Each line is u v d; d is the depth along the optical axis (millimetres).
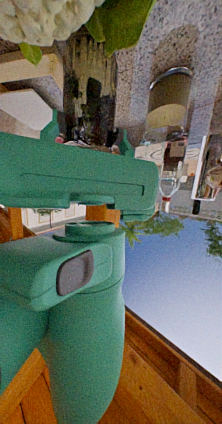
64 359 86
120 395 517
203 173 427
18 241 85
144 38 145
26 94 230
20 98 242
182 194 7534
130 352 593
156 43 149
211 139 404
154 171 151
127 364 552
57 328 94
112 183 132
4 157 95
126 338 844
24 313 98
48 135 116
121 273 108
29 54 109
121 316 108
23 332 93
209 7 117
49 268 50
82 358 85
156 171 152
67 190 114
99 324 92
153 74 189
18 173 99
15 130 437
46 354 120
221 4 115
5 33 78
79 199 107
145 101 248
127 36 82
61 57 171
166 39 144
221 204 6422
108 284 95
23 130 432
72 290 61
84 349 85
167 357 734
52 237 107
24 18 63
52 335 95
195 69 177
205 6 117
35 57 111
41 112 286
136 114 293
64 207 108
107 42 93
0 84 226
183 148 365
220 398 580
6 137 97
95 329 90
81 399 84
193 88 209
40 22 65
